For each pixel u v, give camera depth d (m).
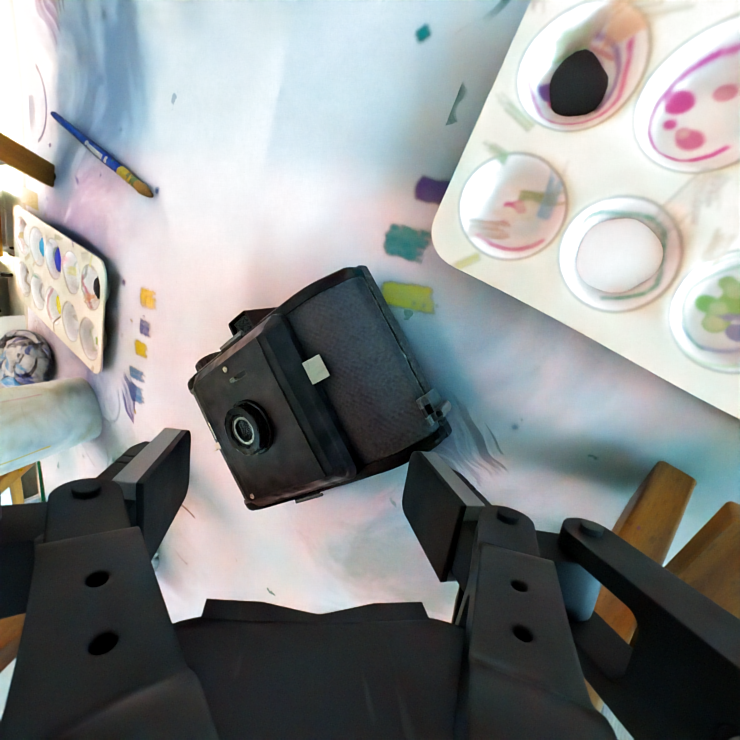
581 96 0.120
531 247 0.138
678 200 0.108
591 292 0.130
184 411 0.287
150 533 0.074
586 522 0.073
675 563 0.093
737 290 0.112
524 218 0.142
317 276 0.200
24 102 0.337
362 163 0.175
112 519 0.054
